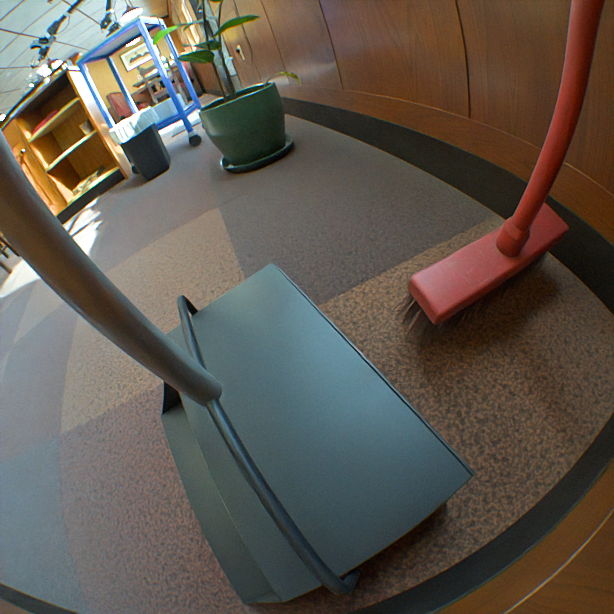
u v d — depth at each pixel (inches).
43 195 48.79
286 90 43.77
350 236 20.79
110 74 158.73
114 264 29.84
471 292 10.44
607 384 8.92
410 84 18.76
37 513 11.83
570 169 10.25
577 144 8.83
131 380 17.86
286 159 33.64
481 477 9.37
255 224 25.36
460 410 11.49
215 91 128.92
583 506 4.04
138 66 166.46
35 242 2.84
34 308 32.33
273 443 8.27
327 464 7.48
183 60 21.57
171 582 8.96
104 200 53.47
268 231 24.03
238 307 12.29
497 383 11.60
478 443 10.31
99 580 8.63
